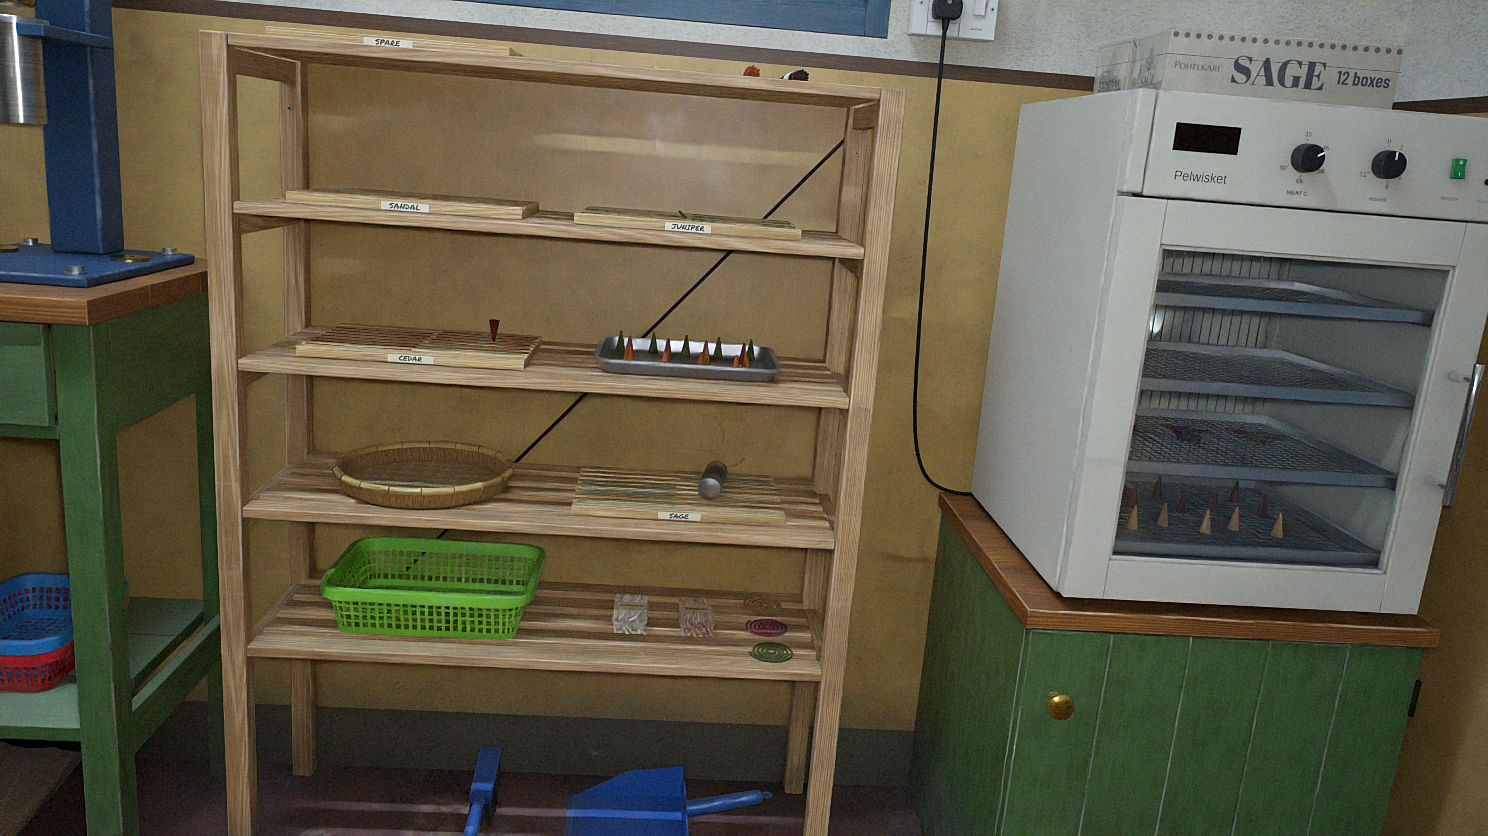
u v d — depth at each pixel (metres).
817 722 1.573
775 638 1.674
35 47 1.327
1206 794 1.430
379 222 1.376
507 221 1.387
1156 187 1.230
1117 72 1.490
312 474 1.635
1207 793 1.430
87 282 1.304
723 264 1.708
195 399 1.655
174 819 1.695
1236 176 1.232
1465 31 1.555
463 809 1.778
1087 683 1.382
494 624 1.624
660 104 1.646
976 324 1.753
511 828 1.739
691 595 1.791
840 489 1.497
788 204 1.691
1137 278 1.253
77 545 1.320
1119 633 1.371
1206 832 1.443
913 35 1.633
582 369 1.515
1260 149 1.226
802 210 1.695
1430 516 1.344
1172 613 1.370
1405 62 1.681
